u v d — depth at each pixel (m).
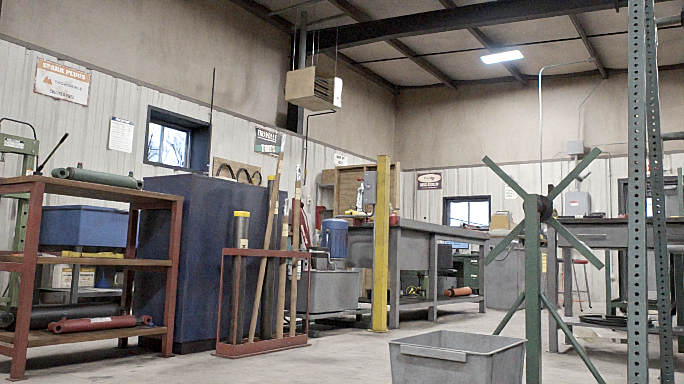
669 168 8.817
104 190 2.676
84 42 6.035
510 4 7.015
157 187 3.282
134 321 2.879
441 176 11.088
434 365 1.663
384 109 11.639
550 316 3.617
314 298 3.977
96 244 4.891
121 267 5.969
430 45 9.271
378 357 3.163
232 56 7.918
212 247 3.224
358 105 10.773
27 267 2.357
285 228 3.457
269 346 3.210
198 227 3.142
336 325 4.591
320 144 9.125
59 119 5.442
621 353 3.643
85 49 6.043
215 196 3.260
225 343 3.094
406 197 11.480
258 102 8.349
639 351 1.375
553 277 3.637
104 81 5.874
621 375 2.879
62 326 2.565
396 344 1.739
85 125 5.680
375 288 4.365
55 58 5.434
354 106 10.645
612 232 3.473
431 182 11.196
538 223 2.203
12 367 2.315
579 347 2.056
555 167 9.863
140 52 6.627
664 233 2.168
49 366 2.602
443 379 1.645
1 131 4.987
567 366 3.091
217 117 7.244
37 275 5.072
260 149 7.879
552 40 8.410
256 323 3.507
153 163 6.344
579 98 9.883
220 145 7.238
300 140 8.677
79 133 5.617
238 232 3.109
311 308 3.980
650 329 3.338
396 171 8.037
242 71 8.074
